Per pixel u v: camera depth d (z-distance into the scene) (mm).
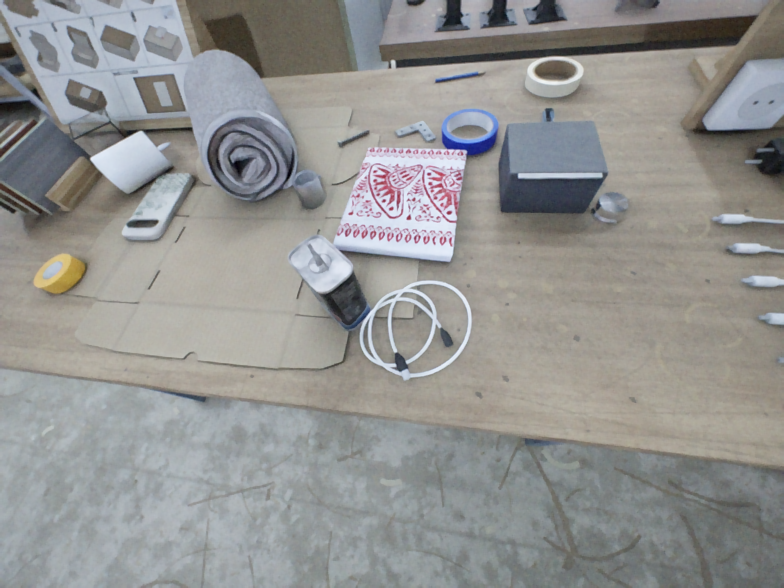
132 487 1069
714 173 447
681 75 565
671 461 915
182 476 1067
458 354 363
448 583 847
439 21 740
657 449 297
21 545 1024
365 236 450
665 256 394
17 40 648
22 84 2387
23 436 1211
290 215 511
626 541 842
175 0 563
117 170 549
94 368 420
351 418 1090
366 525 934
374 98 654
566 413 322
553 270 404
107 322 451
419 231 442
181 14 573
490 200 476
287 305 426
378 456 1021
